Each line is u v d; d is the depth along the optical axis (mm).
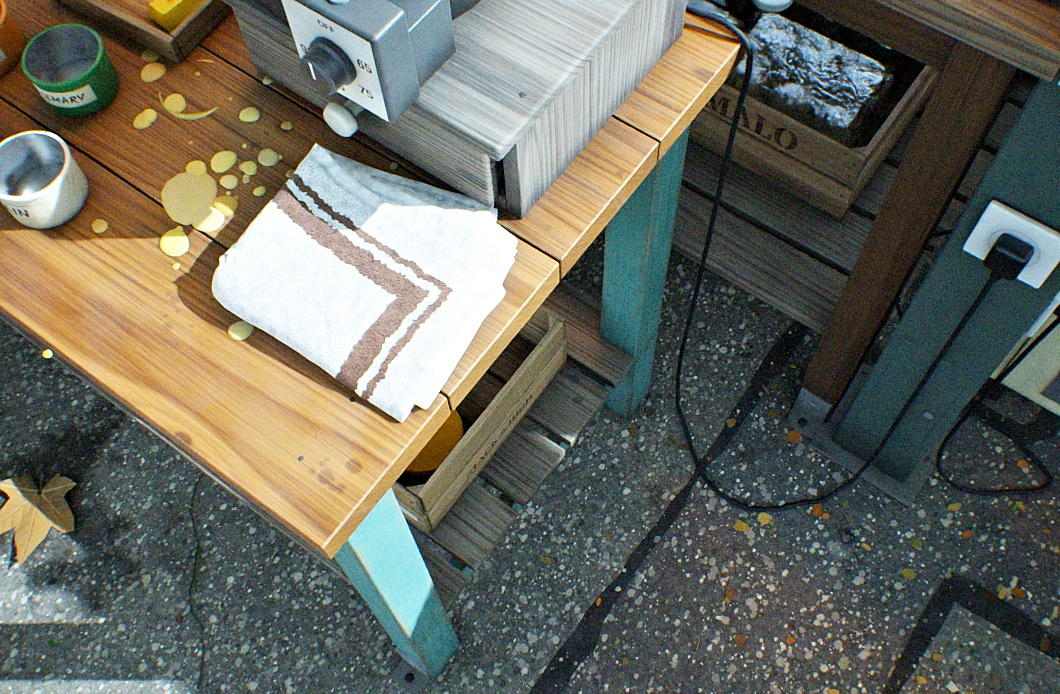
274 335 852
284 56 905
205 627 1547
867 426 1537
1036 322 1178
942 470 1584
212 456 824
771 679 1491
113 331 875
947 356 1294
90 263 905
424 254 861
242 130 963
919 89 1506
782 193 1587
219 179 940
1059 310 1178
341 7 714
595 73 873
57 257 909
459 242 868
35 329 878
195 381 853
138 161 951
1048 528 1575
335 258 862
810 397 1612
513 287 883
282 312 843
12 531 1621
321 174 896
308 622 1546
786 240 1564
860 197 1580
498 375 1458
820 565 1560
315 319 838
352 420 834
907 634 1513
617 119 960
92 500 1639
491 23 832
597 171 932
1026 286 1117
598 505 1611
